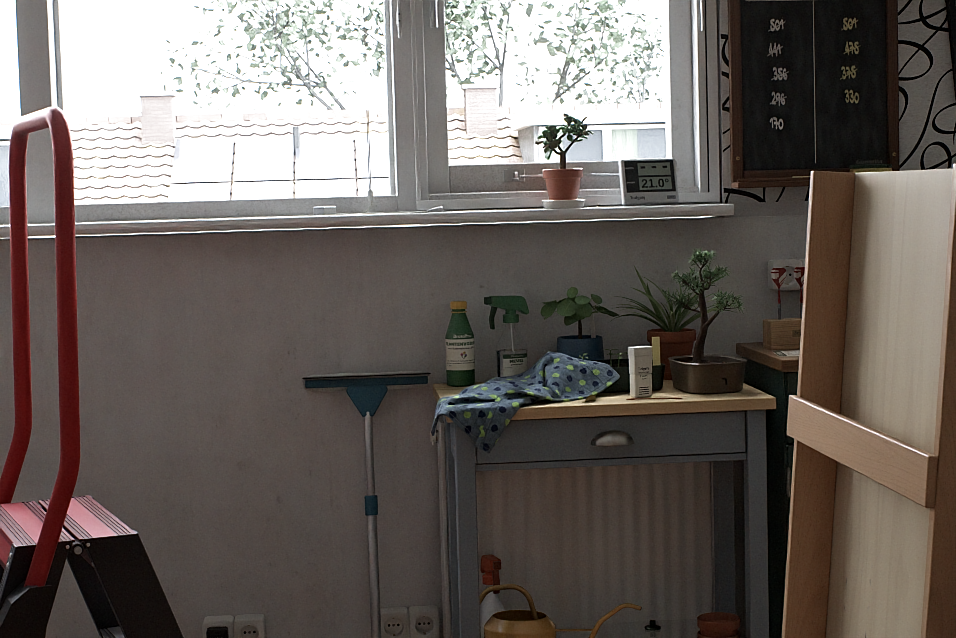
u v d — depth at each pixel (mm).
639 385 3054
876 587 1483
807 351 1600
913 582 1390
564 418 2993
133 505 3365
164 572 3382
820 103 3436
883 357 1490
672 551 3349
